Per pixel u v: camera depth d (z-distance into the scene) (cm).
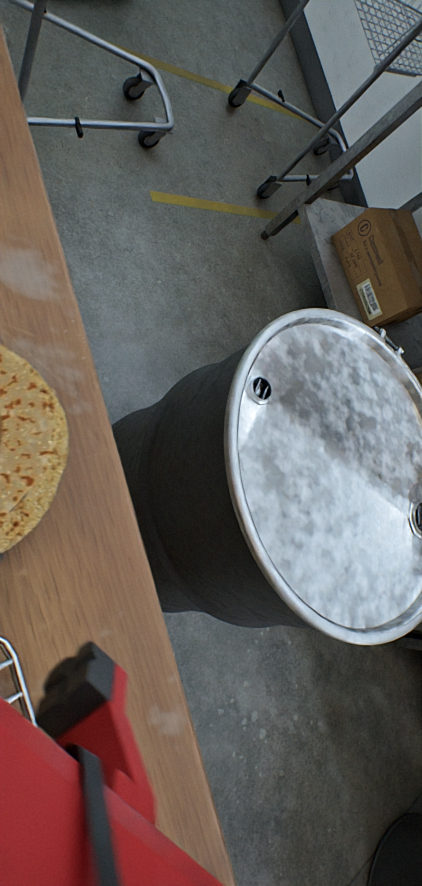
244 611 64.2
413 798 155.2
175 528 63.1
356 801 141.3
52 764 7.4
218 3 195.8
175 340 142.1
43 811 6.7
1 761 6.7
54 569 22.1
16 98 26.7
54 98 137.0
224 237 165.1
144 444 70.3
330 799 136.1
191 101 171.6
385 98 194.1
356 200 212.3
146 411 85.7
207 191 165.5
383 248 149.6
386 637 58.0
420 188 189.7
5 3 134.8
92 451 24.5
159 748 23.0
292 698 136.6
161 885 7.7
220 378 60.3
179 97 168.4
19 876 5.8
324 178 149.5
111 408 124.6
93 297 129.2
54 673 12.6
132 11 164.6
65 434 20.1
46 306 24.9
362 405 69.5
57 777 7.3
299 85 218.2
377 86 195.8
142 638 23.7
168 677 24.0
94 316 128.0
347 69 204.9
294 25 220.9
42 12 92.3
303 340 65.1
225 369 61.2
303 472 59.1
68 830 6.9
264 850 120.7
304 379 63.3
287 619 58.1
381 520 65.9
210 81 180.7
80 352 25.4
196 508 57.8
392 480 69.6
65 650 21.5
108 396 124.9
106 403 124.0
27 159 26.2
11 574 21.0
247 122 188.4
